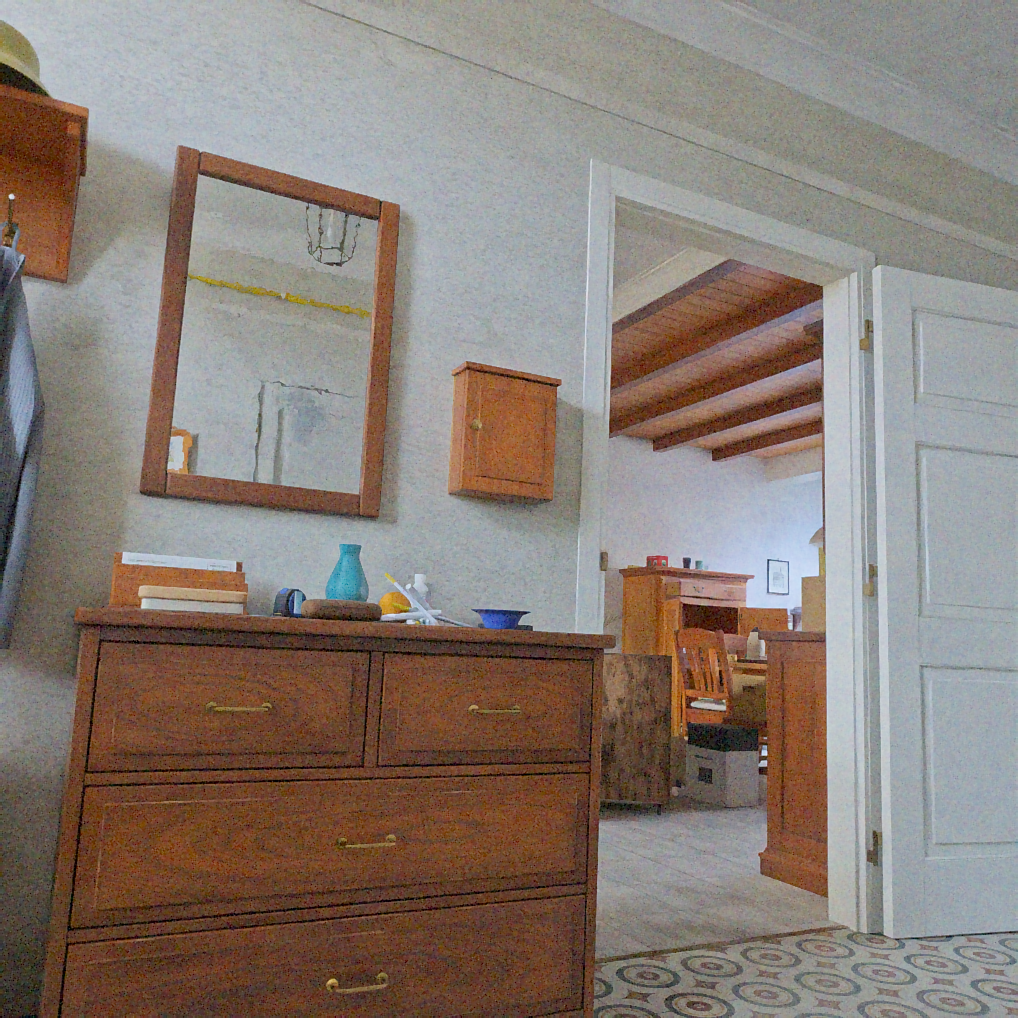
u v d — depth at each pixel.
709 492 8.332
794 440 7.443
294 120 2.092
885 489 2.741
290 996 1.476
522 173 2.366
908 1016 2.007
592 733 1.801
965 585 2.789
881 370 2.803
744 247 2.758
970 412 2.880
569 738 1.769
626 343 5.607
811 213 2.853
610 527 7.784
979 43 2.783
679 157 2.625
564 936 1.715
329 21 2.162
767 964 2.312
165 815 1.422
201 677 1.470
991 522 2.852
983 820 2.694
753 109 2.787
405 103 2.231
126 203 1.898
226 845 1.458
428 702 1.644
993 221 3.291
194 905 1.430
